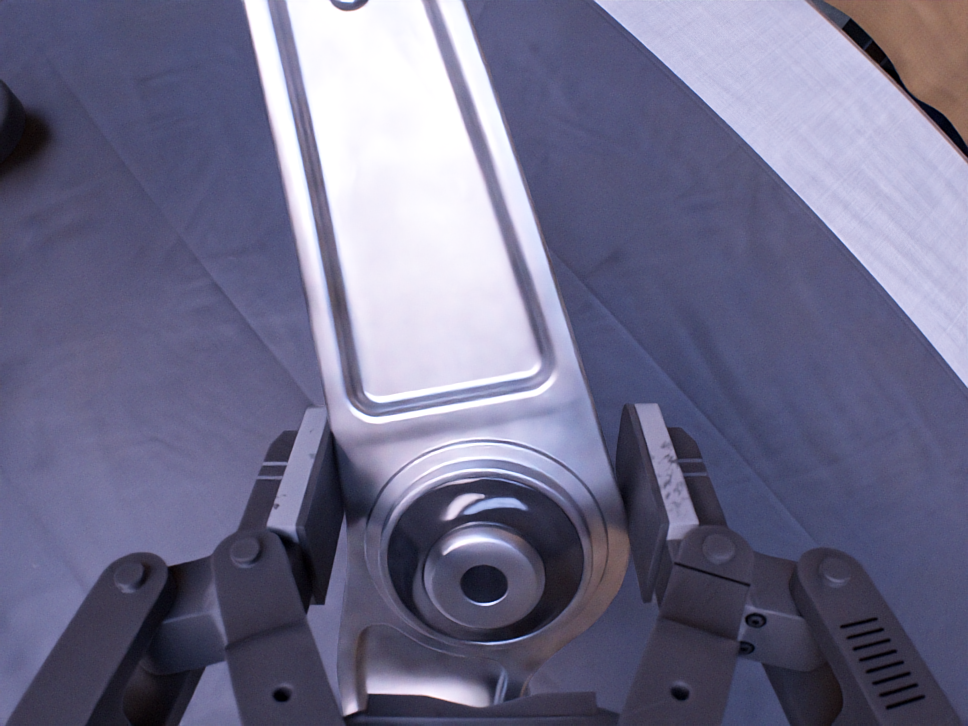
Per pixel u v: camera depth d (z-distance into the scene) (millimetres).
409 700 86
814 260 400
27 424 333
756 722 327
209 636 104
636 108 416
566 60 421
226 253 368
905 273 406
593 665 329
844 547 355
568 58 422
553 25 428
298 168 119
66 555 319
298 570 113
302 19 115
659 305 382
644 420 135
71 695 82
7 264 355
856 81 445
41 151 374
